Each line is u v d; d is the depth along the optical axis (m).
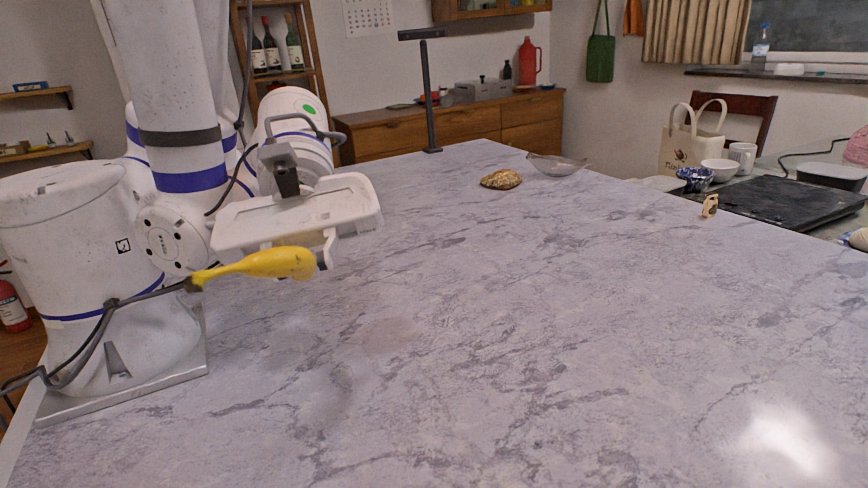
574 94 3.402
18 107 2.347
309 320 0.799
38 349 2.409
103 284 0.615
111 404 0.645
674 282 0.806
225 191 0.603
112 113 2.519
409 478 0.502
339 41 2.877
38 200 0.552
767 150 2.302
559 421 0.554
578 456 0.508
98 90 2.459
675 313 0.725
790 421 0.525
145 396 0.659
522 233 1.043
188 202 0.581
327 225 0.547
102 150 2.557
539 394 0.596
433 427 0.562
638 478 0.478
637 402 0.570
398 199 1.324
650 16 2.578
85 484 0.532
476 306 0.793
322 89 2.646
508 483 0.486
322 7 2.772
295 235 0.547
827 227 1.234
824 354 0.616
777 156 1.802
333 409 0.604
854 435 0.501
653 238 0.964
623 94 3.005
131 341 0.650
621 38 2.909
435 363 0.668
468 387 0.619
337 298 0.857
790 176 1.596
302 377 0.667
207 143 0.570
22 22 2.246
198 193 0.583
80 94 2.433
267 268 0.428
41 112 2.392
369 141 2.750
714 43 2.293
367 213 0.551
